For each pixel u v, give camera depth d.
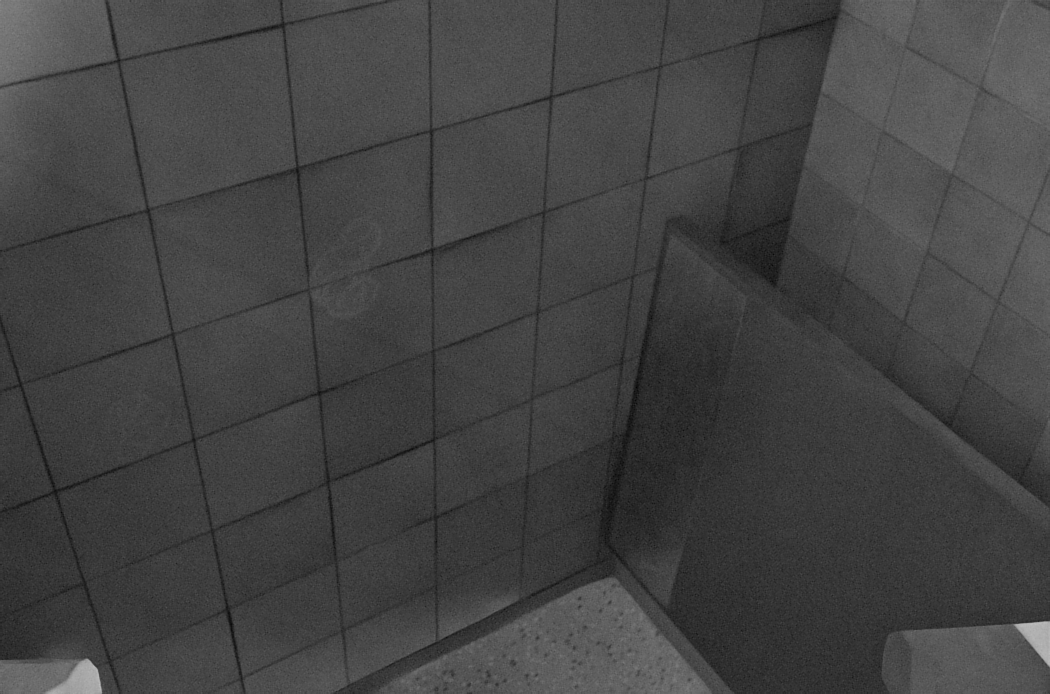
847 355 1.774
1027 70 1.698
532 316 1.994
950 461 1.627
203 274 1.573
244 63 1.427
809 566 1.960
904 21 1.859
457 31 1.571
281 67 1.457
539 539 2.413
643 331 2.194
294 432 1.841
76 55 1.308
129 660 1.937
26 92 1.301
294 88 1.485
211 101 1.432
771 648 2.122
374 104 1.566
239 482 1.838
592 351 2.143
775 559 2.036
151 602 1.885
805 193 2.185
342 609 2.179
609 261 2.022
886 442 1.723
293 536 1.983
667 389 2.169
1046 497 1.927
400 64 1.552
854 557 1.857
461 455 2.108
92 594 1.803
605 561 2.607
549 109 1.745
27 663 0.093
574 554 2.524
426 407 1.980
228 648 2.061
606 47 1.734
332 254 1.675
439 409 2.001
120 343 1.564
